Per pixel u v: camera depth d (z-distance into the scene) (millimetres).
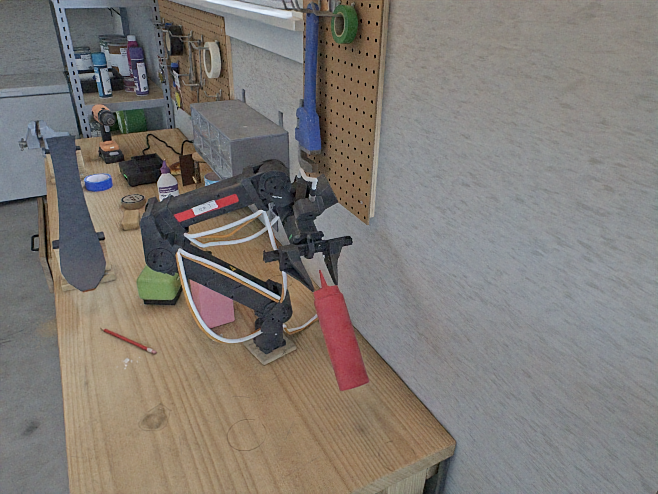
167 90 2564
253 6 1365
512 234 684
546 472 722
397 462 865
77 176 1642
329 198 931
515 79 625
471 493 905
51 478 1816
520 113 629
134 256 1453
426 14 744
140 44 3126
